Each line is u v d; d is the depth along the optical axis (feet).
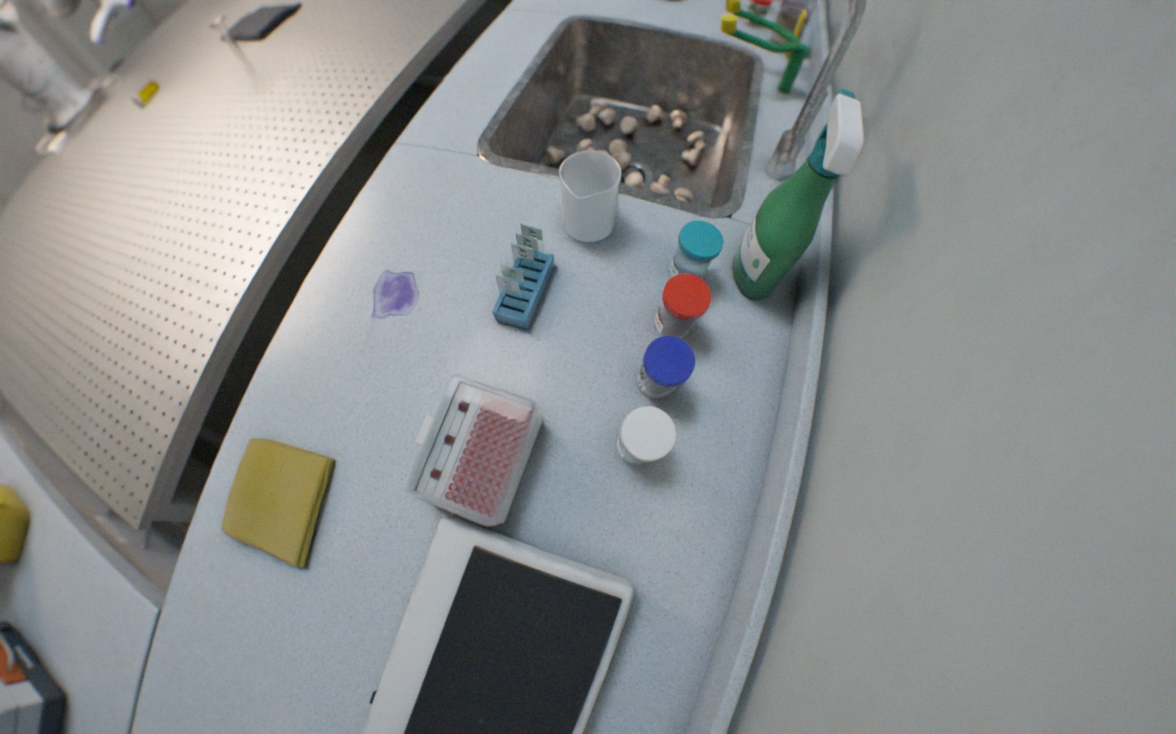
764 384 1.510
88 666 1.182
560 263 1.708
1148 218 0.306
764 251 1.366
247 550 1.376
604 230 1.675
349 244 1.797
